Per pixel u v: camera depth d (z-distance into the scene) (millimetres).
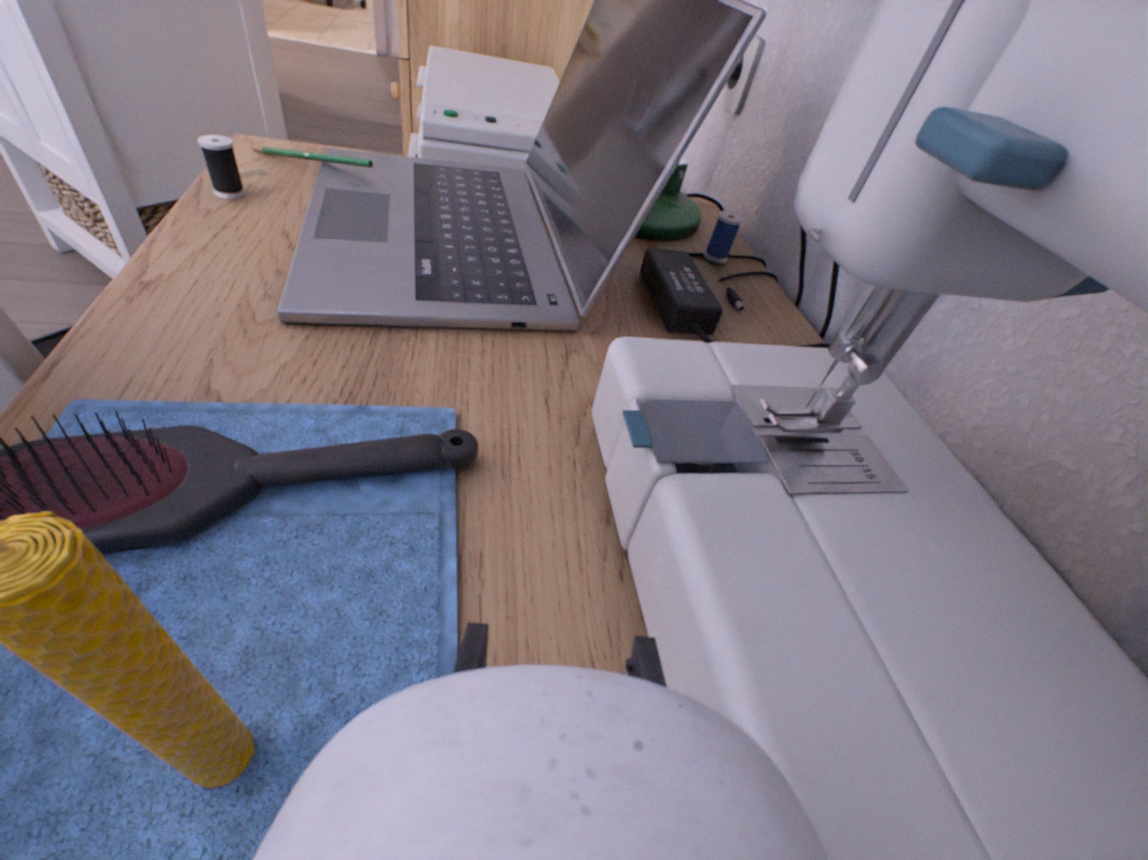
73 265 1536
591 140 468
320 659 222
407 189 537
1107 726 186
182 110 1175
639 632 260
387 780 58
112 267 1365
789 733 165
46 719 191
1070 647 207
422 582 254
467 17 938
